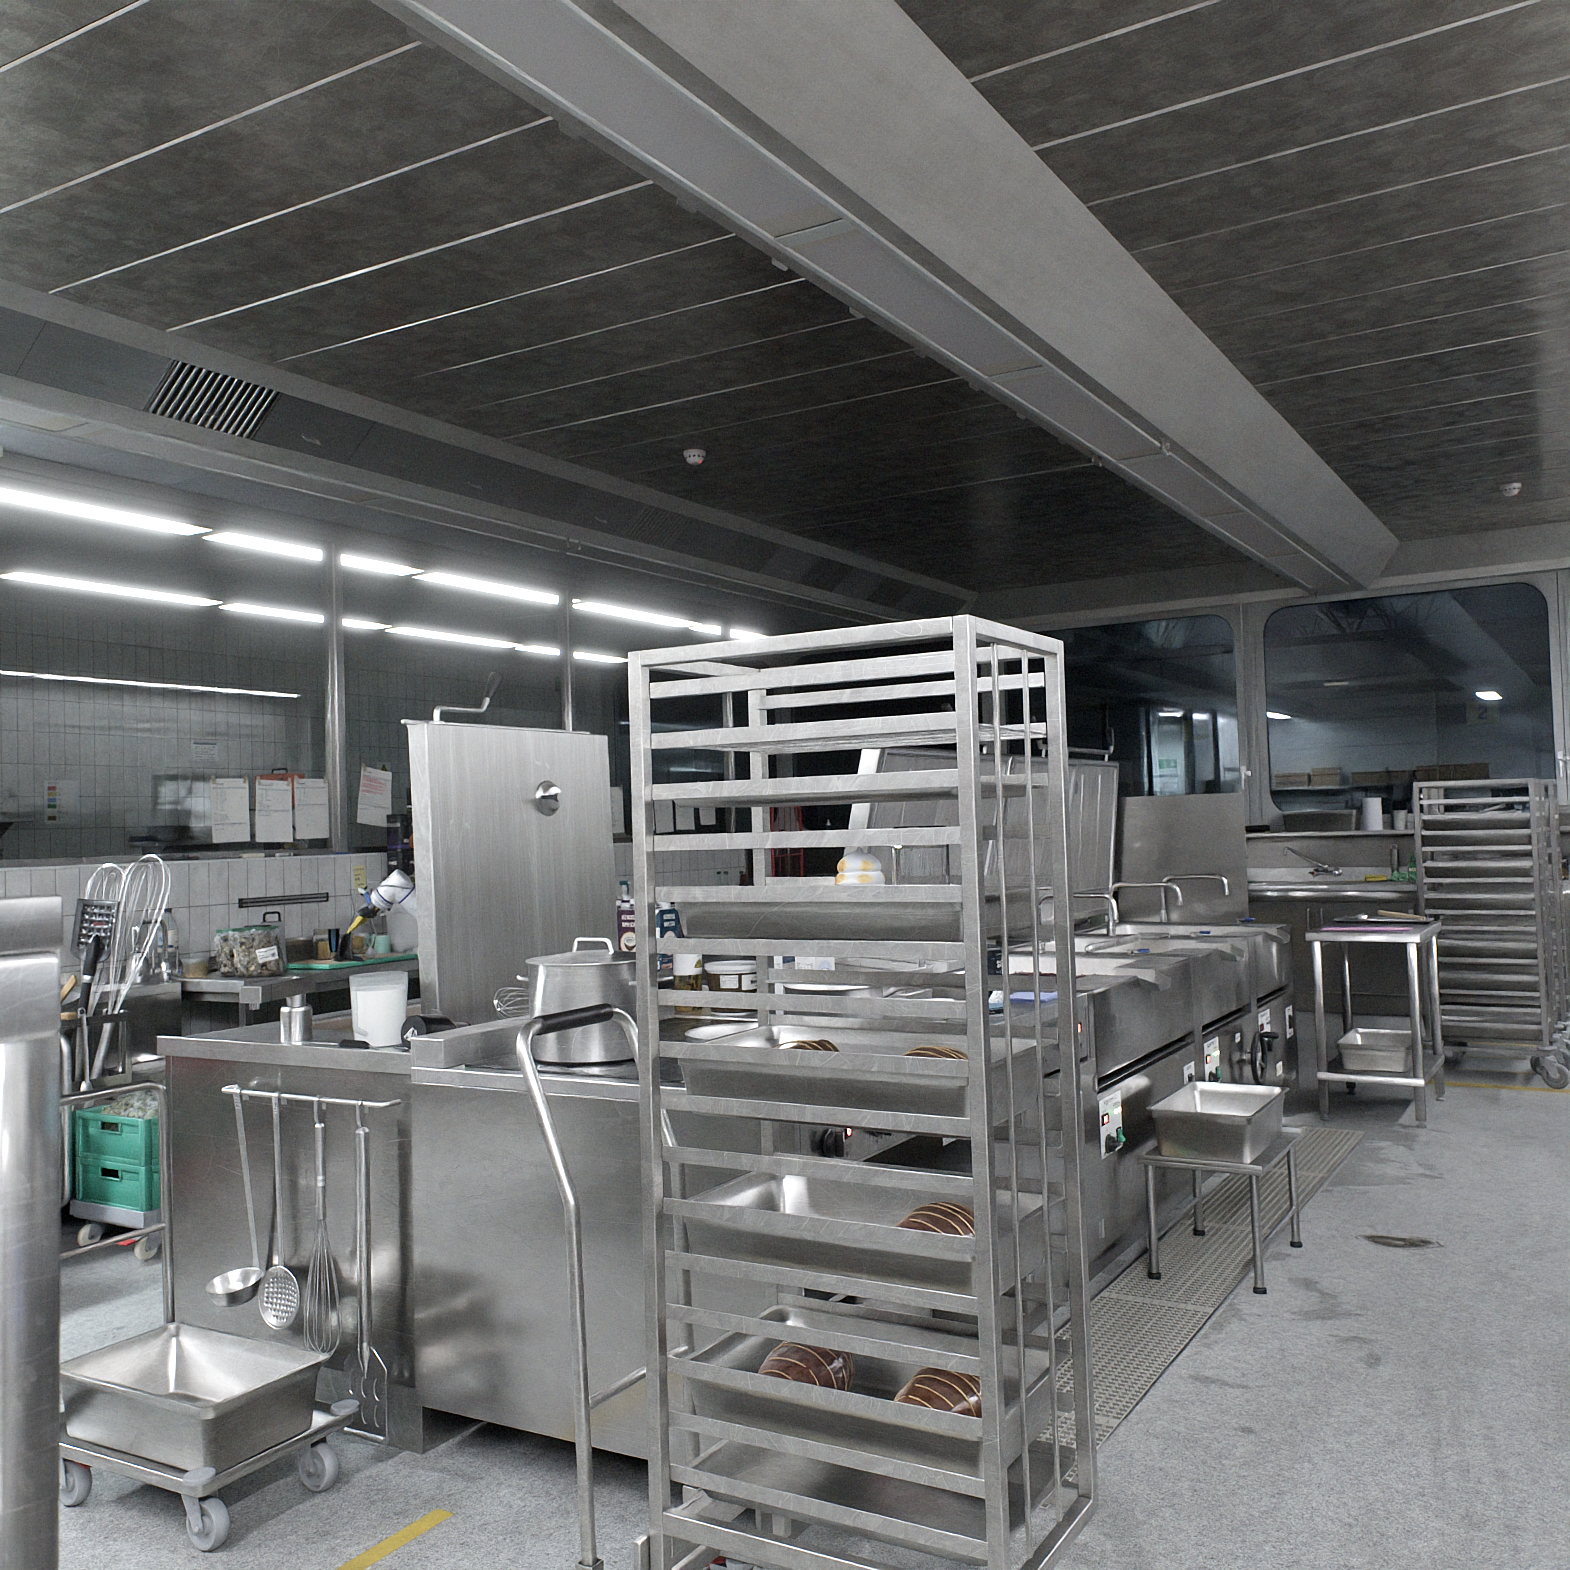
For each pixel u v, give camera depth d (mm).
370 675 11698
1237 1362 3746
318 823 7250
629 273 4907
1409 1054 6590
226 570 8579
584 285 5003
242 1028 4006
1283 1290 4298
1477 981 7488
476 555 8250
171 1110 3797
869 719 2070
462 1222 3180
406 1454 3340
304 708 11106
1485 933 8185
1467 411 6965
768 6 3113
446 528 7564
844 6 3260
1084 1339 2235
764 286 5059
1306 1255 4631
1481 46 3657
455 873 3734
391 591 9446
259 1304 3502
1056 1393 2150
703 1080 2234
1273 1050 6232
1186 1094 4824
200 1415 2944
